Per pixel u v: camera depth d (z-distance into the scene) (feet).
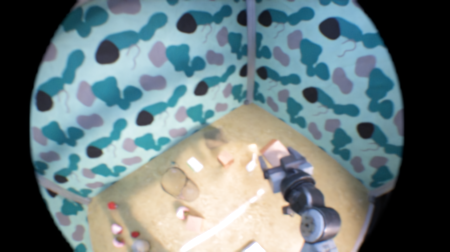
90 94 0.824
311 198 0.346
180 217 1.130
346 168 1.214
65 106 0.664
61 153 0.768
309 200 0.344
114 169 1.452
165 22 0.910
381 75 0.465
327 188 1.146
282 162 0.583
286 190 0.471
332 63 0.903
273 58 1.559
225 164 1.501
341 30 0.612
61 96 0.595
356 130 0.943
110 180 1.483
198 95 1.741
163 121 1.618
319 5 0.621
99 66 0.761
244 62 1.884
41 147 0.529
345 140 1.131
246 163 1.639
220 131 2.072
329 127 1.305
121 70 0.933
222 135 2.004
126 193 1.443
